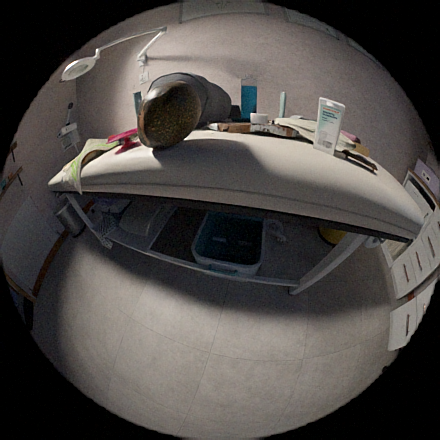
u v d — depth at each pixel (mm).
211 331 486
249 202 161
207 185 154
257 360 365
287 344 401
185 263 596
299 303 545
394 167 378
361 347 209
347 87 252
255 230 856
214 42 276
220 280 678
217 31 199
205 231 746
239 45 281
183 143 149
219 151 132
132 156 158
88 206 1177
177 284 660
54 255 667
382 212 98
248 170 131
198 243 658
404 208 73
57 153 557
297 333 432
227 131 194
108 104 593
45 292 348
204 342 445
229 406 165
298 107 495
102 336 359
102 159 184
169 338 447
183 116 98
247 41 248
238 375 314
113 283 624
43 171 438
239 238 816
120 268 706
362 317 357
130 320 482
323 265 357
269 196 143
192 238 886
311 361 294
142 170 160
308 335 409
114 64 291
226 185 148
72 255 724
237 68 410
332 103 84
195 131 224
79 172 201
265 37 196
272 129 164
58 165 625
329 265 326
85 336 304
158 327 482
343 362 201
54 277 509
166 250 819
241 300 595
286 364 322
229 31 195
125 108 643
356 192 104
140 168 159
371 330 253
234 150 129
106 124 745
